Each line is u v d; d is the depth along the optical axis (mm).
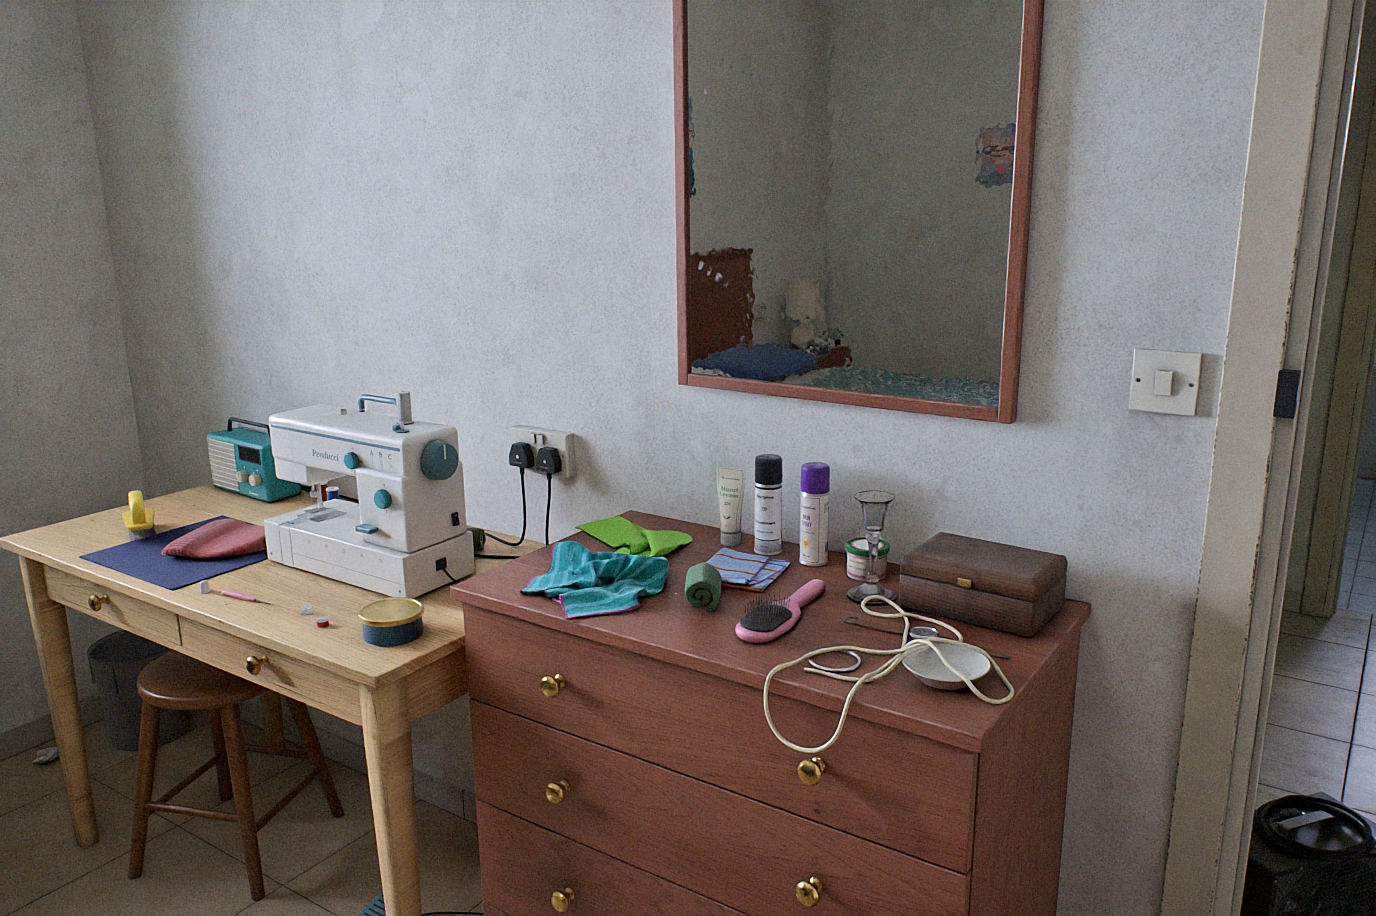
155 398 2949
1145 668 1580
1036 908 1620
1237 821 1553
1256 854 1918
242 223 2562
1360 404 3464
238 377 2708
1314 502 3599
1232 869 1572
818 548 1752
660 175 1869
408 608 1777
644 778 1558
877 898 1371
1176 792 1582
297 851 2450
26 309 2755
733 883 1505
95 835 2482
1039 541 1629
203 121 2561
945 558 1545
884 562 1694
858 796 1353
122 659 2997
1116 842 1664
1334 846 1935
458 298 2211
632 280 1952
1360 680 3206
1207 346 1440
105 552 2179
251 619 1849
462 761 2535
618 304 1982
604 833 1631
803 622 1541
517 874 1771
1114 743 1631
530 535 2242
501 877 1797
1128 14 1407
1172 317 1456
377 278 2336
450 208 2168
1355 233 3361
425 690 1777
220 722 2549
